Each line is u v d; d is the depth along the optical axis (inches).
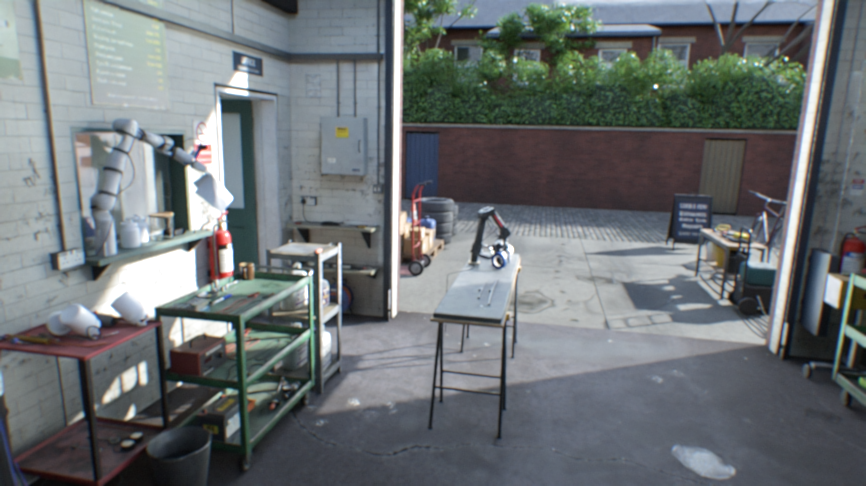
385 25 180.32
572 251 333.28
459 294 131.41
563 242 362.07
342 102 191.91
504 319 117.62
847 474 112.66
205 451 99.17
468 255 314.48
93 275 114.30
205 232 143.44
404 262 292.95
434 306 217.89
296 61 192.64
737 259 224.40
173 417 128.46
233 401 112.12
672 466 113.93
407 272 270.25
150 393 134.14
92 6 109.82
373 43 185.70
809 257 168.75
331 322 196.30
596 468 112.57
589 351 175.21
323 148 191.31
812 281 164.70
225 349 113.87
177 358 106.29
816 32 163.46
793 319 170.80
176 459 95.05
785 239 175.04
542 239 371.11
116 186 113.30
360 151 188.66
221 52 153.54
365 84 188.96
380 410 134.17
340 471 109.42
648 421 132.09
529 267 288.63
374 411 133.61
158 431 107.58
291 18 190.11
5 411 83.55
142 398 131.50
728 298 229.25
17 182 96.86
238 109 186.48
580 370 160.51
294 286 121.66
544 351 174.27
